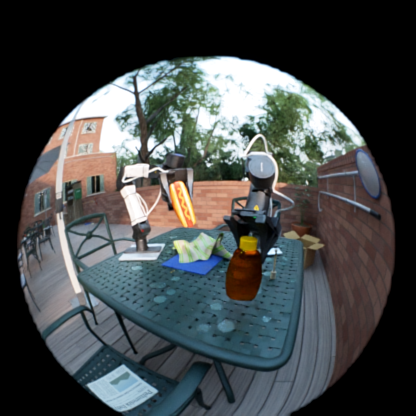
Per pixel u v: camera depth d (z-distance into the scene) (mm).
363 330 477
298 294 512
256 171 348
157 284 620
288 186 3044
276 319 424
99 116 10621
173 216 4343
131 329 1283
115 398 315
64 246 1265
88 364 463
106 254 2906
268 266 718
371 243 669
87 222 6303
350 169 942
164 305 511
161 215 4485
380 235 517
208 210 3919
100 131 12095
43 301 1296
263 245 398
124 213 5063
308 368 764
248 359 311
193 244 979
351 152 770
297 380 696
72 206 5805
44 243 3714
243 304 502
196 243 925
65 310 1322
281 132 4353
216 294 561
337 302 1226
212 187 3710
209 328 417
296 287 551
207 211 3936
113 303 502
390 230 344
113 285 608
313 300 1494
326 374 606
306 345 990
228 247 942
